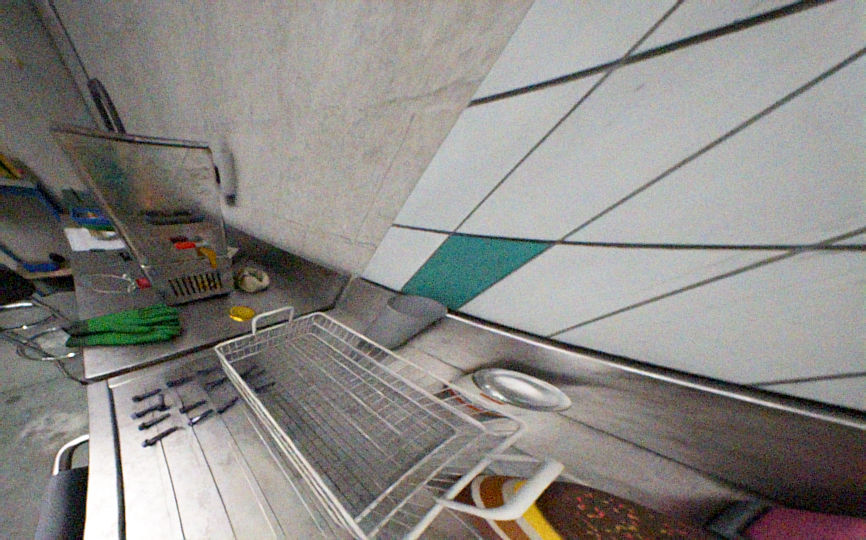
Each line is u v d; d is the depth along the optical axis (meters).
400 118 0.290
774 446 0.219
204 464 0.234
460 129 0.252
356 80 0.316
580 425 0.276
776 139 0.178
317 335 0.414
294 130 0.408
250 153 0.523
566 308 0.245
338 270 0.443
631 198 0.205
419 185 0.288
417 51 0.269
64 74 1.664
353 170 0.350
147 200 0.309
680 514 0.223
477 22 0.240
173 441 0.254
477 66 0.243
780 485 0.230
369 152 0.325
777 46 0.174
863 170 0.172
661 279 0.211
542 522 0.163
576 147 0.213
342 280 0.436
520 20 0.225
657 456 0.256
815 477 0.220
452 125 0.261
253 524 0.199
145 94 0.857
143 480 0.225
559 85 0.213
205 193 0.333
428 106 0.271
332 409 0.288
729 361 0.214
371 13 0.292
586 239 0.222
